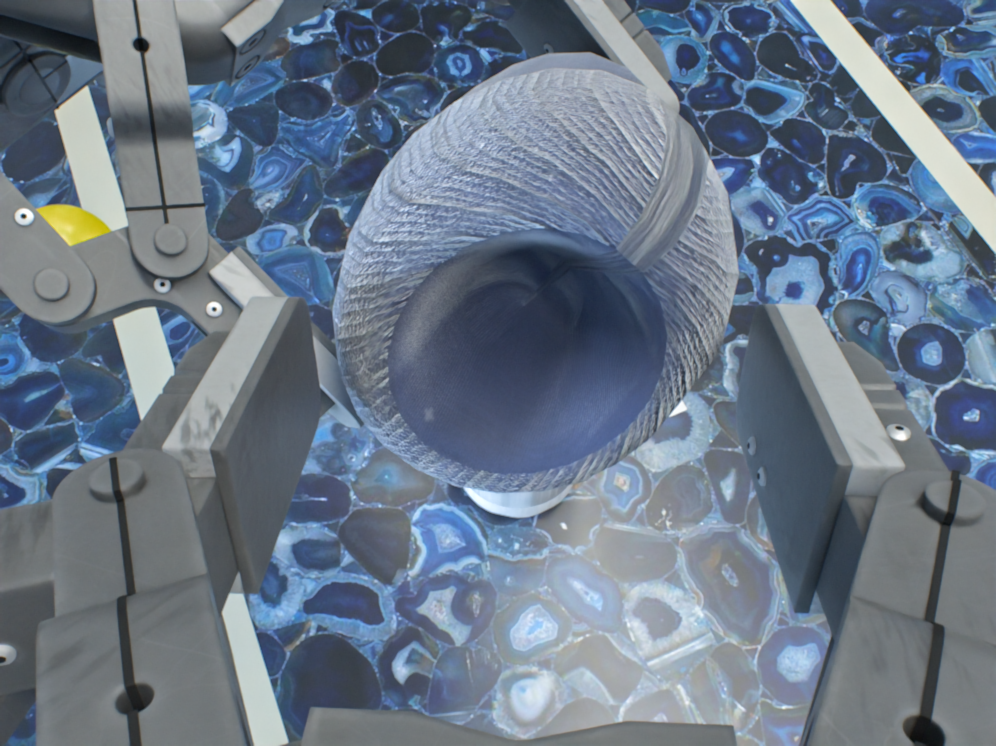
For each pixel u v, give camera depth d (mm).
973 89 597
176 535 77
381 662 445
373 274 120
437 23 636
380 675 442
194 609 63
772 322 109
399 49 626
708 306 117
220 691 57
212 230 562
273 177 579
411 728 62
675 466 486
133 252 140
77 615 63
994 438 489
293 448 115
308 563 467
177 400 103
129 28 133
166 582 72
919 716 55
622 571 462
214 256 146
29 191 579
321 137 593
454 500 481
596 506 477
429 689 438
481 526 474
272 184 577
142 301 145
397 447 133
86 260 140
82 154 591
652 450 490
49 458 497
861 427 90
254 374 101
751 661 441
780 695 433
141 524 78
